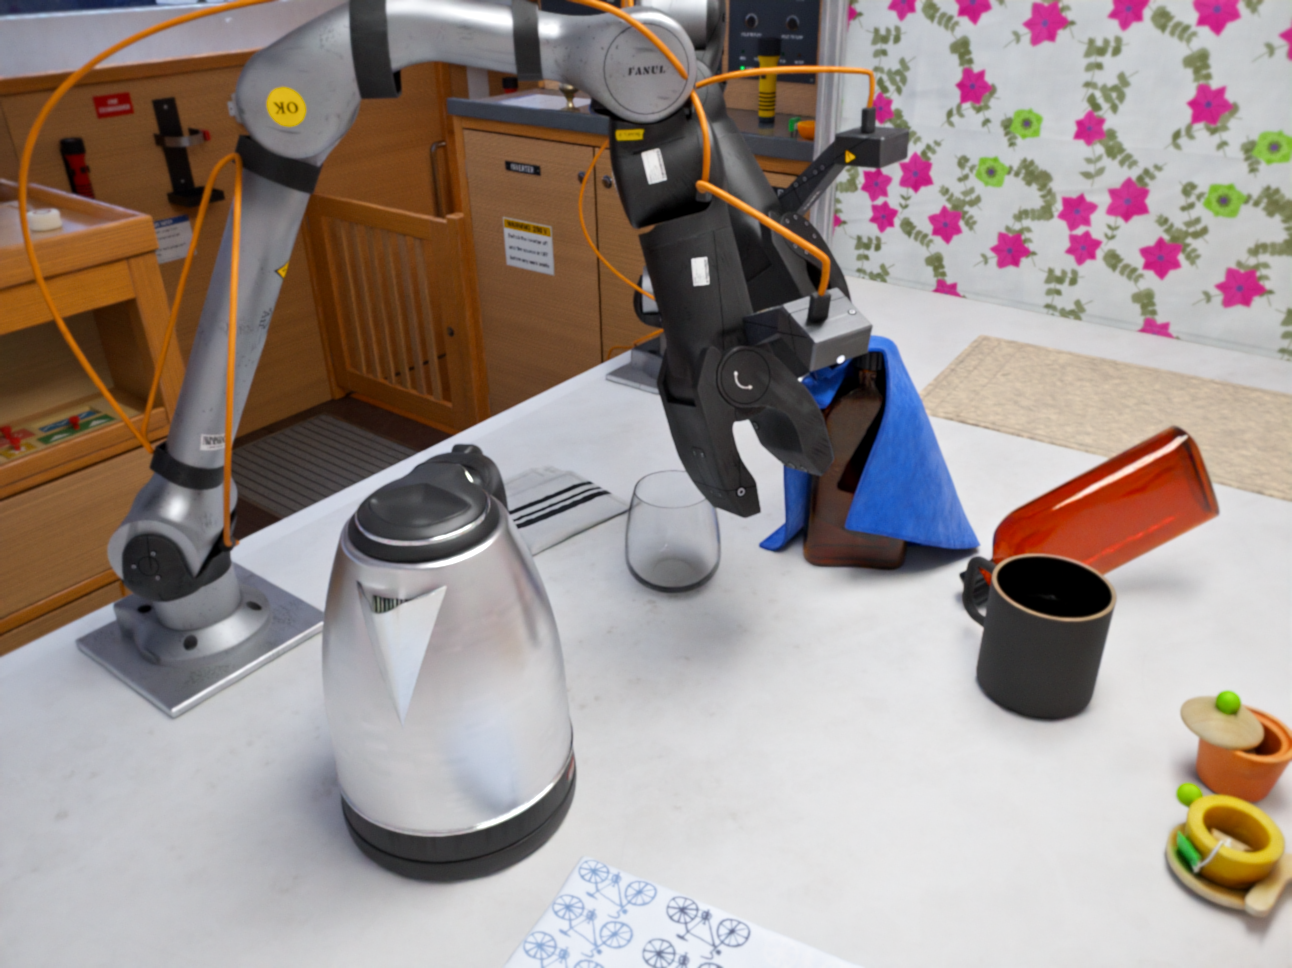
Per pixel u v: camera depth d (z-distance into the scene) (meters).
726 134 0.835
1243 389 1.272
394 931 0.613
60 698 0.803
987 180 1.506
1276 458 1.112
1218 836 0.621
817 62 2.129
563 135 2.233
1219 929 0.606
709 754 0.738
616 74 0.648
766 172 1.962
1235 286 1.362
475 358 2.704
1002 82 1.440
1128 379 1.304
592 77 0.651
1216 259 1.364
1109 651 0.834
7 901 0.636
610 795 0.705
